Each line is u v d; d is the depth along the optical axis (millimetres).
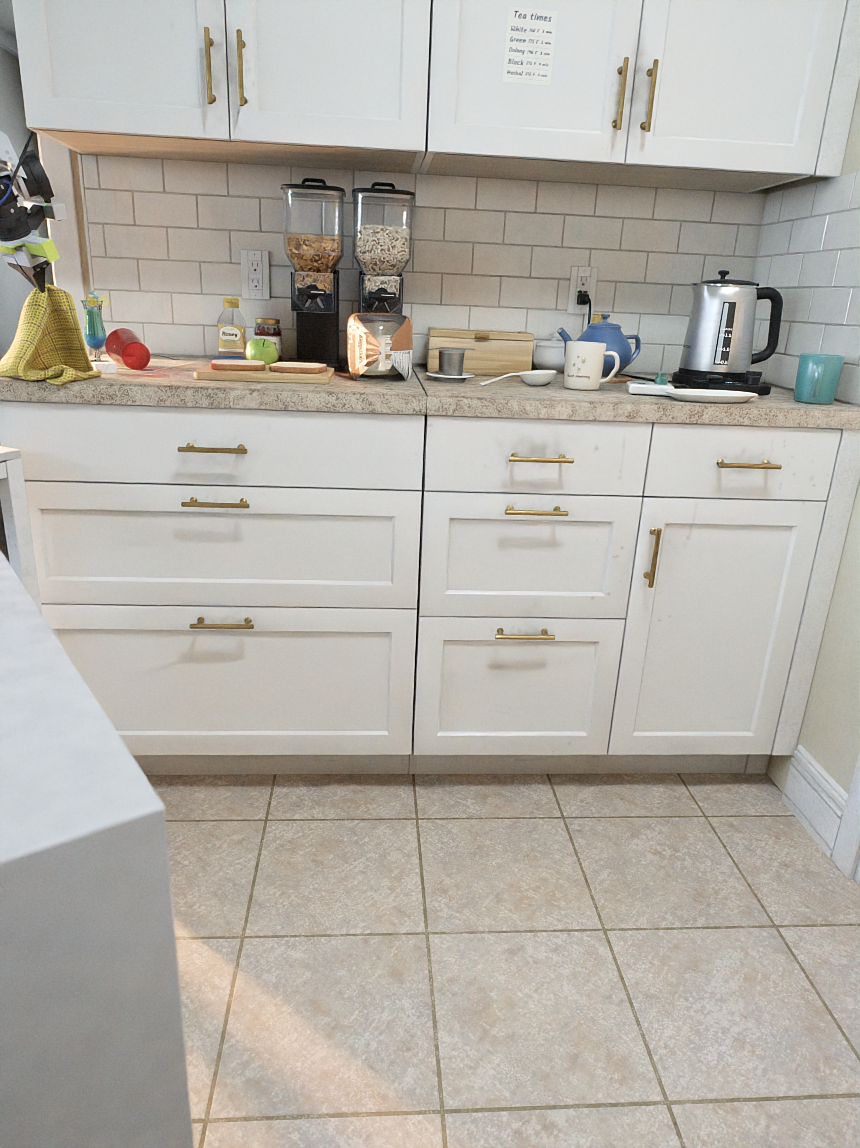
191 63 1546
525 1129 1093
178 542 1563
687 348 1809
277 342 1946
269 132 1589
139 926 387
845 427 1561
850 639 1629
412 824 1711
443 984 1317
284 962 1346
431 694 1710
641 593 1662
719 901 1530
